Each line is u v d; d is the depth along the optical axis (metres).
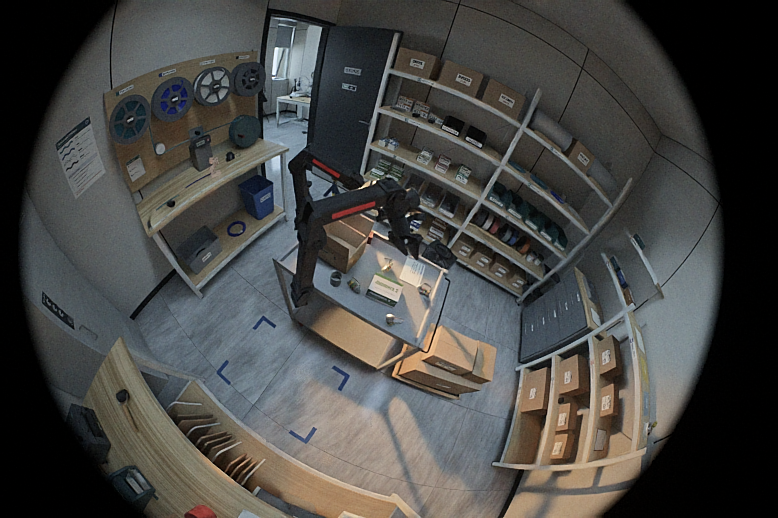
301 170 0.744
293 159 0.694
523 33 0.756
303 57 3.382
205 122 1.026
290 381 1.169
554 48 0.678
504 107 1.119
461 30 1.035
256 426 0.872
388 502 0.568
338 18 1.314
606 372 0.538
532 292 1.935
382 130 2.118
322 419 1.041
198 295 1.282
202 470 0.198
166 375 0.809
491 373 0.964
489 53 1.081
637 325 0.481
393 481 0.771
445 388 1.160
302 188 0.811
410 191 0.616
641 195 0.716
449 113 1.674
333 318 1.380
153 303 1.104
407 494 0.689
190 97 0.711
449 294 1.985
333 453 0.880
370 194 0.511
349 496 0.582
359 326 1.384
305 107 4.336
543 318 1.514
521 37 0.799
